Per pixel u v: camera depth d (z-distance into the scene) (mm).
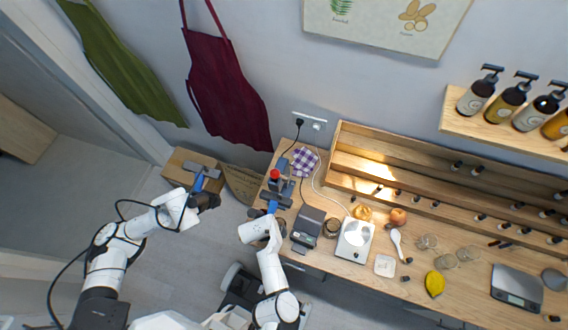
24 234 2186
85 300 719
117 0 1099
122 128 1846
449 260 1289
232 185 1959
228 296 1811
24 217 2244
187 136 2088
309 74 1104
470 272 1265
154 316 706
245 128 1570
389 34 836
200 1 970
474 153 1188
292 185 1437
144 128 2048
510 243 1248
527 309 1184
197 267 2052
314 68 1067
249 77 1243
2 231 2201
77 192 2321
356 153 1345
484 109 884
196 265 2058
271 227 915
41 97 1842
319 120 1335
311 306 1789
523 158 1117
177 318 747
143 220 873
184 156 2094
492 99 899
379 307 1914
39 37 1240
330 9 829
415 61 896
